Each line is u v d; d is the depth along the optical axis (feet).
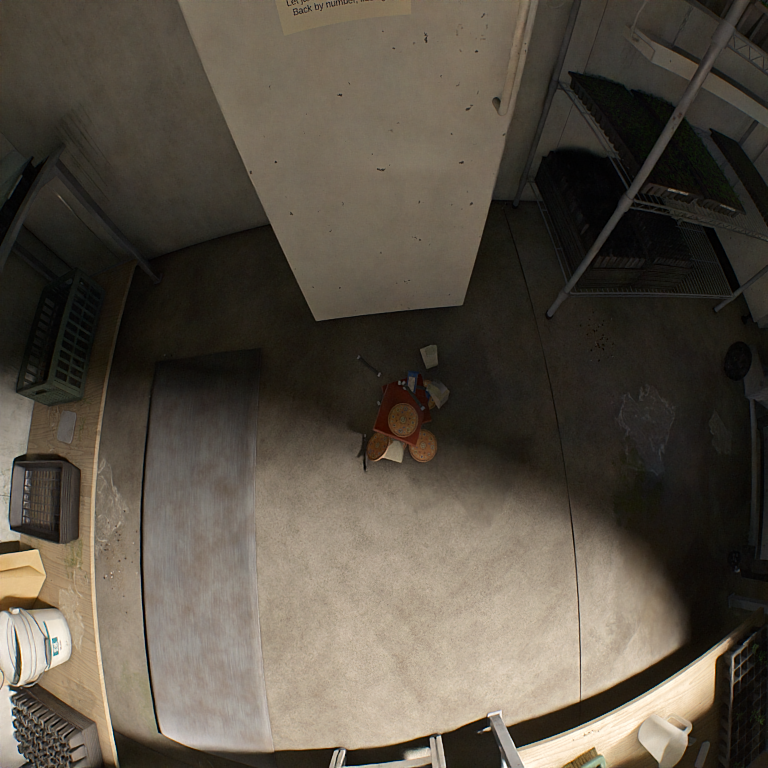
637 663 2.457
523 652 2.696
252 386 3.705
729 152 2.331
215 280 4.257
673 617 2.565
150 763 2.085
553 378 3.614
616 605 2.741
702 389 3.454
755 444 2.718
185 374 3.795
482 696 2.568
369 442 3.451
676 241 2.908
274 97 1.338
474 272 4.094
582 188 3.195
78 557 2.429
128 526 3.182
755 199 2.124
